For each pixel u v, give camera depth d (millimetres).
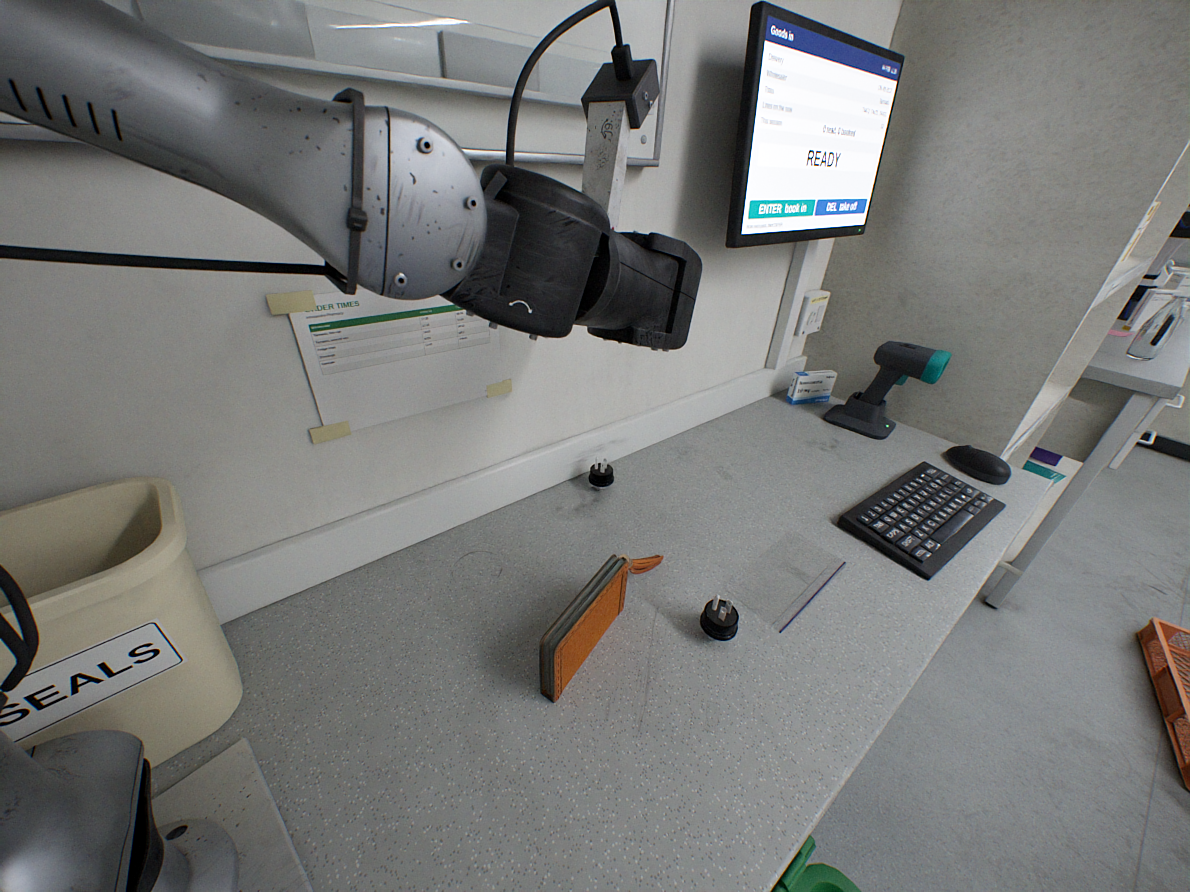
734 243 621
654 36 500
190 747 388
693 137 618
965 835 1095
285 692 430
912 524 646
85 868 223
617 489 718
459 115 417
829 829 1095
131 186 329
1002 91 703
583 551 601
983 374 821
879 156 768
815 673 466
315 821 348
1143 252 1093
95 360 355
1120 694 1414
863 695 448
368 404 497
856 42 629
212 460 433
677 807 364
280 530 501
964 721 1326
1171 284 1880
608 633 497
